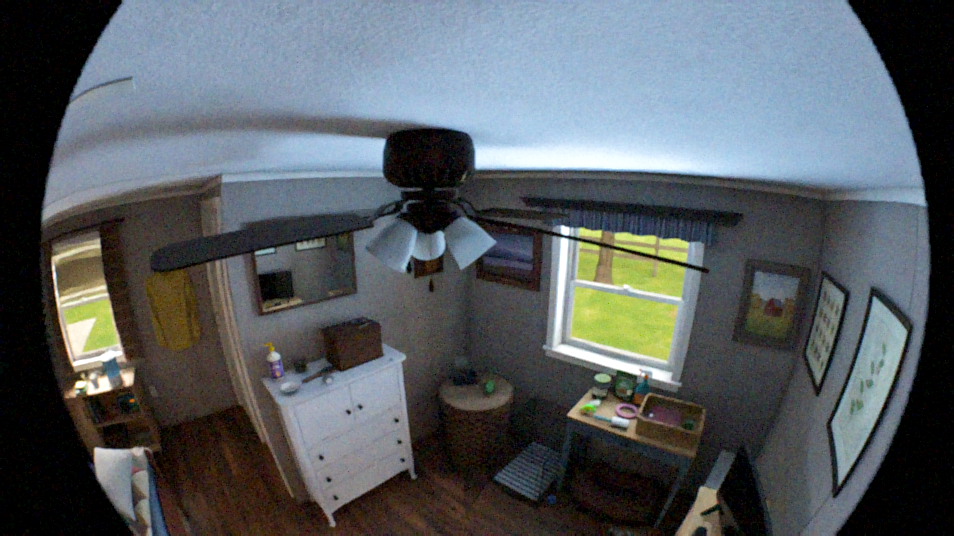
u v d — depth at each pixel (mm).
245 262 1490
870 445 293
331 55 262
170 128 370
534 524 1793
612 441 1770
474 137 825
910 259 300
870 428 338
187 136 455
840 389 672
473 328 2944
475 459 2276
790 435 1051
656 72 291
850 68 118
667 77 299
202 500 1459
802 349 1283
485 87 399
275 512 1629
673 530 1549
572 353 2345
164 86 214
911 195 264
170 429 2047
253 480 1859
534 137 804
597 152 1030
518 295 2581
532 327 2541
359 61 287
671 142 695
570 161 1409
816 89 198
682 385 1845
